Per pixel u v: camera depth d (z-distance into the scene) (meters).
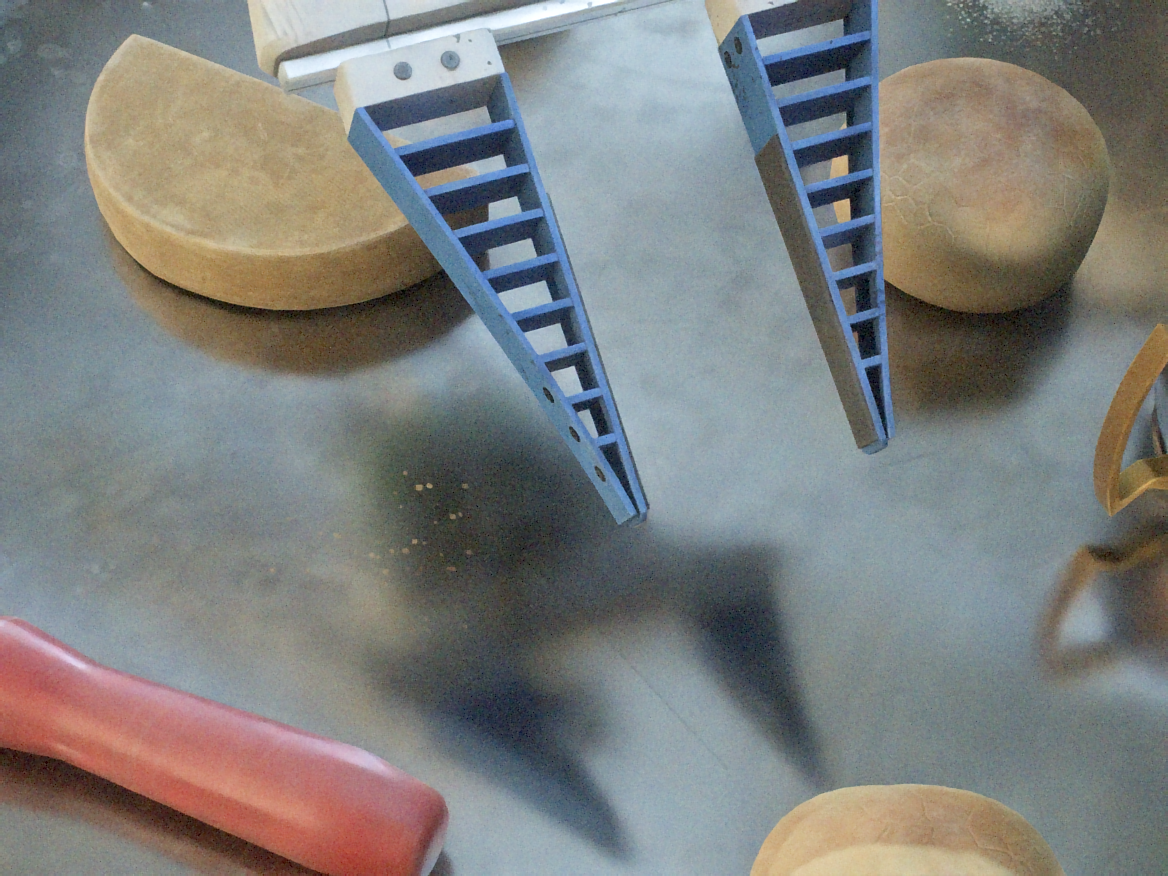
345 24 0.470
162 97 0.646
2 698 0.505
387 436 0.596
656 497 0.582
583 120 0.682
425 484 0.584
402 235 0.611
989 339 0.621
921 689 0.542
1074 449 0.594
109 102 0.647
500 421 0.599
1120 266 0.641
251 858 0.509
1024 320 0.626
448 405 0.603
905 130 0.602
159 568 0.565
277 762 0.491
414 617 0.555
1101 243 0.647
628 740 0.531
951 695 0.541
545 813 0.517
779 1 0.497
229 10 0.717
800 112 0.504
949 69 0.618
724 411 0.602
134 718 0.500
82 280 0.634
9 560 0.567
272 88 0.647
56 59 0.700
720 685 0.542
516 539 0.572
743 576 0.565
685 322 0.625
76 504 0.579
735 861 0.509
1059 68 0.701
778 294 0.632
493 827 0.515
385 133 0.633
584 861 0.509
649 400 0.605
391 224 0.609
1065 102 0.612
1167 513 0.579
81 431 0.596
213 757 0.493
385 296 0.631
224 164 0.626
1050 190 0.590
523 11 0.489
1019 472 0.588
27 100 0.687
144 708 0.502
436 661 0.546
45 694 0.505
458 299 0.630
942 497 0.583
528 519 0.577
